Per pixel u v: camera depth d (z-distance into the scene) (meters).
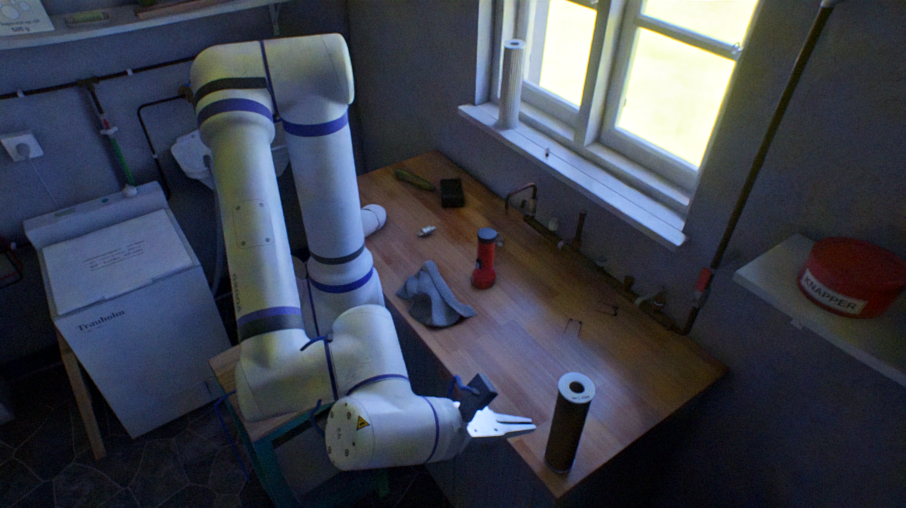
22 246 2.103
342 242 1.269
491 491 1.505
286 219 2.749
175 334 2.000
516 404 1.279
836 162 0.985
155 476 2.073
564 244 1.561
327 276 1.321
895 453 1.112
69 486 2.051
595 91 1.464
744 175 1.138
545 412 1.264
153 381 2.059
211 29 2.091
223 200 0.941
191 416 2.263
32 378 2.411
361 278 1.343
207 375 2.193
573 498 1.302
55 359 2.451
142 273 1.835
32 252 2.168
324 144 1.115
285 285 0.901
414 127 2.233
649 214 1.375
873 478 1.168
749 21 1.132
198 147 2.287
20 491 2.048
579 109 1.530
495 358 1.378
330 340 0.873
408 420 0.815
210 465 2.104
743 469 1.447
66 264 1.871
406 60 2.088
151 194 2.068
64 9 1.818
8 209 2.042
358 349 0.868
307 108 1.064
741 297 1.255
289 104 1.056
